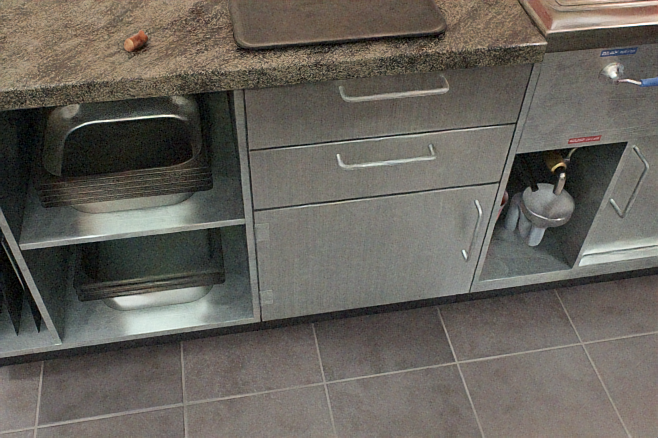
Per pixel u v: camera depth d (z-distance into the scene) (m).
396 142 1.316
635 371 1.728
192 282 1.585
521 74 1.253
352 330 1.789
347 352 1.744
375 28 1.184
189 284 1.575
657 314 1.849
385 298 1.678
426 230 1.521
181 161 1.421
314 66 1.122
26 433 1.576
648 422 1.635
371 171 1.360
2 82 1.061
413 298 1.700
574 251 1.716
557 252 1.776
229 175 1.489
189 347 1.742
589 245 1.735
